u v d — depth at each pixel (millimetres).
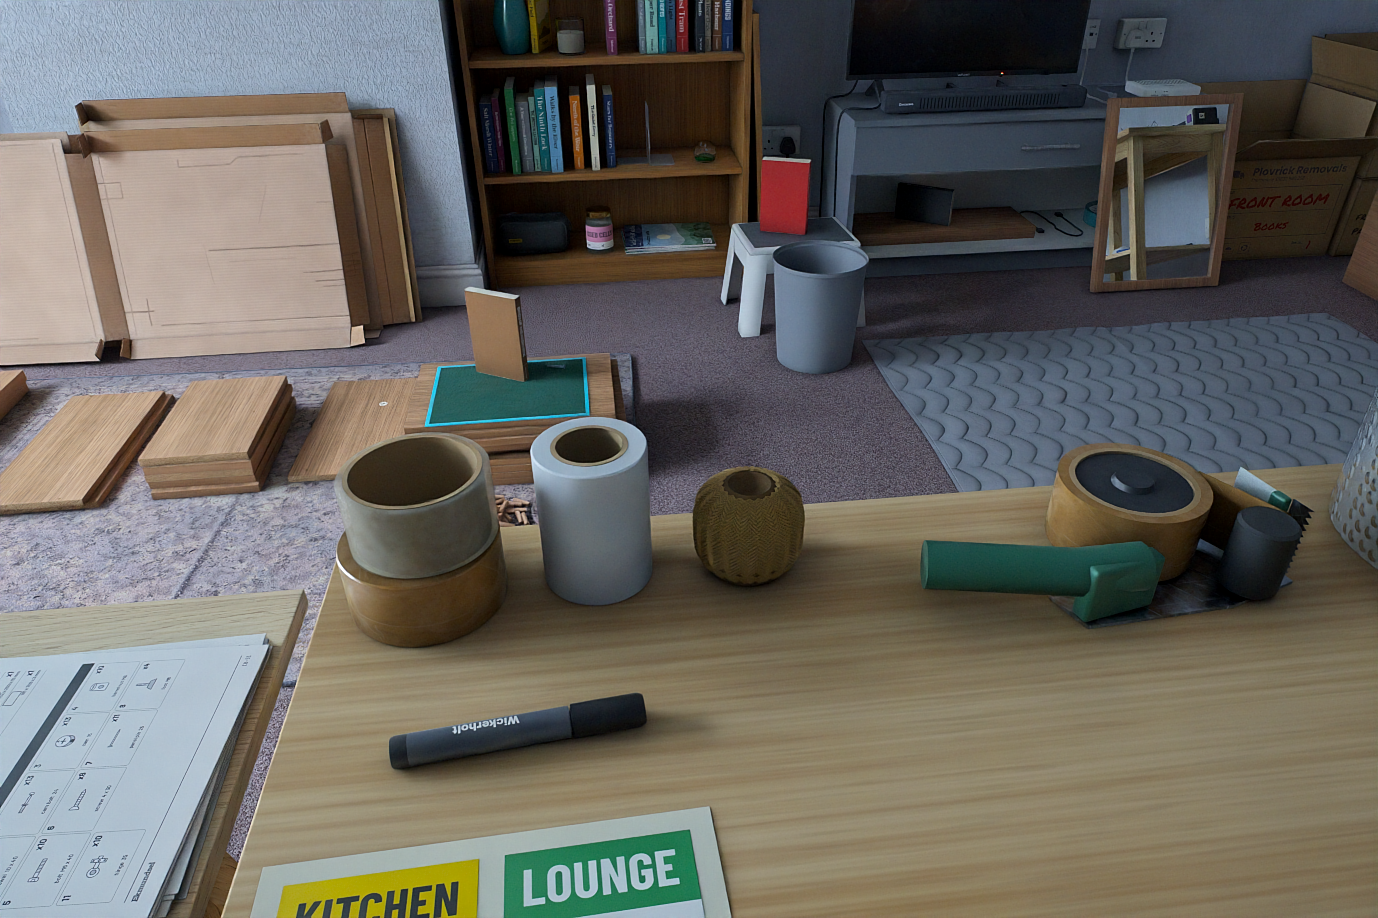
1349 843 457
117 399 2265
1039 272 3008
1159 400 2293
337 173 2490
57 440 2106
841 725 522
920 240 2950
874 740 513
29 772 588
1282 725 519
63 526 1885
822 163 2990
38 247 2433
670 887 439
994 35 2785
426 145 2585
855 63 2781
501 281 2924
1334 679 548
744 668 559
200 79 2432
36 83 2393
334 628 591
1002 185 3164
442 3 2477
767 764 500
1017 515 686
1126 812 473
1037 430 2179
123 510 1930
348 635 585
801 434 2177
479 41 2790
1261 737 512
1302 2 3037
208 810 573
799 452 2111
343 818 473
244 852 458
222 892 781
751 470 621
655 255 2928
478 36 2783
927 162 2743
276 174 2461
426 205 2671
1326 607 600
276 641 698
